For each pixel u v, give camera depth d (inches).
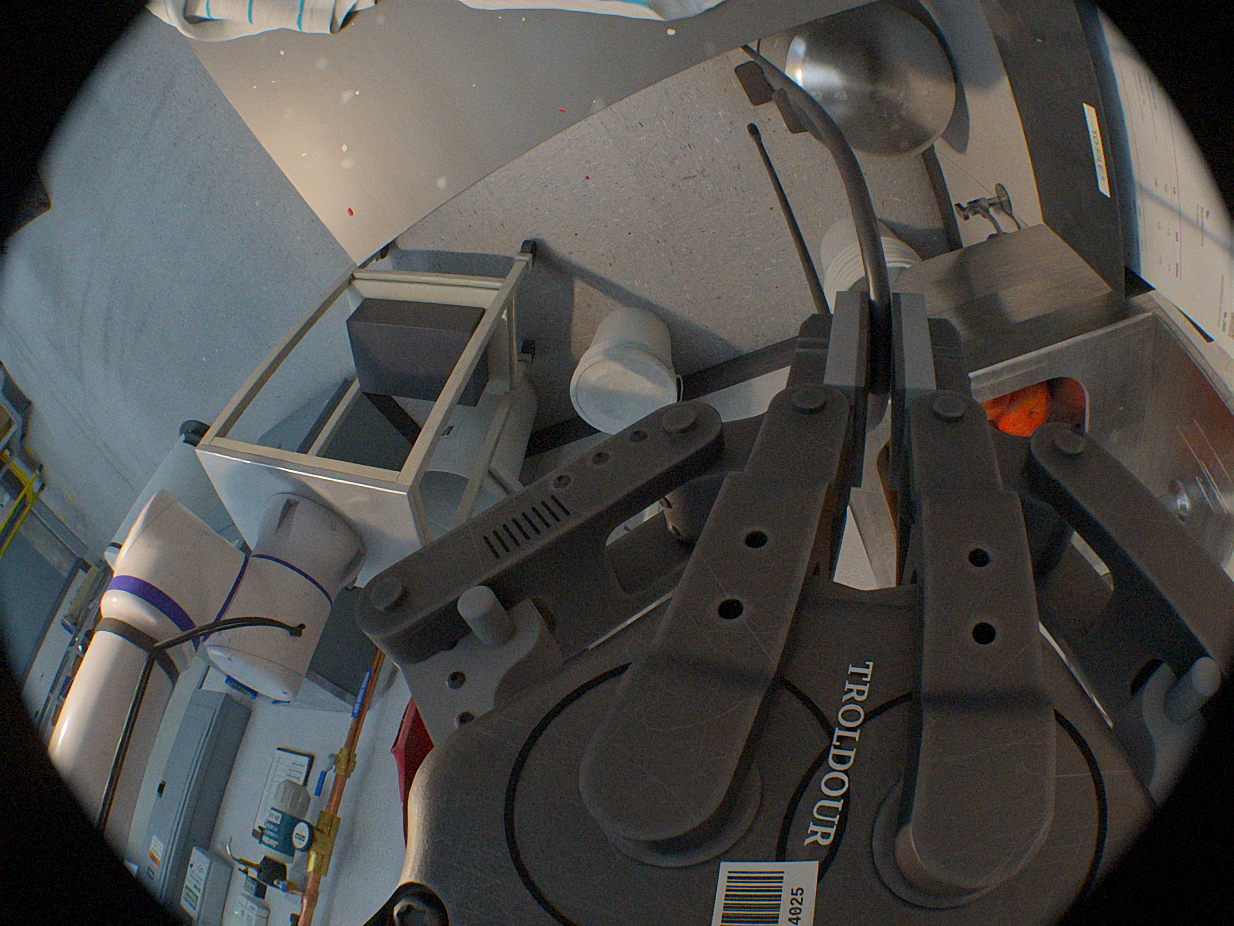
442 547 3.03
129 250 53.69
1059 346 15.62
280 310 59.75
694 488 3.34
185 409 74.55
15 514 118.60
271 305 59.31
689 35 10.64
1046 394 20.03
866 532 23.27
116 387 73.26
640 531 3.86
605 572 3.22
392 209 14.51
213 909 34.86
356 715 45.48
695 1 9.92
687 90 40.29
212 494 75.56
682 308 55.21
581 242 51.44
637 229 49.93
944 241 45.65
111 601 19.21
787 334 55.65
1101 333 14.81
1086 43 7.52
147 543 22.13
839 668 2.02
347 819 40.34
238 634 25.17
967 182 32.34
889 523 22.83
